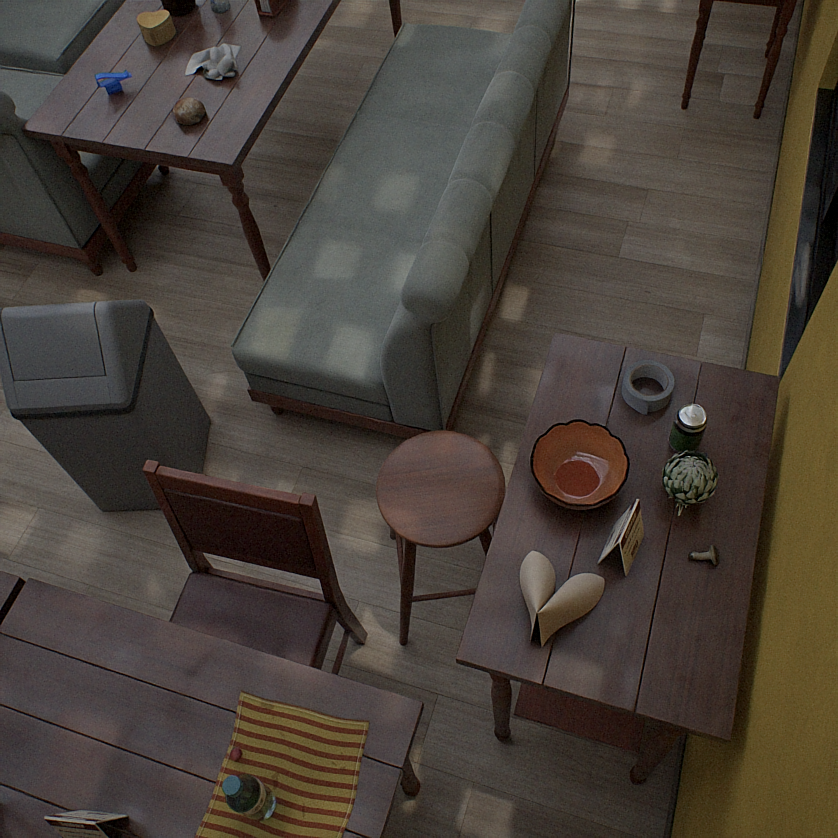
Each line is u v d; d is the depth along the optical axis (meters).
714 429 1.860
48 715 1.799
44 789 1.720
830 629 1.182
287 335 2.728
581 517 1.778
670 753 2.360
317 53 4.186
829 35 2.706
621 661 1.614
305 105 3.983
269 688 1.787
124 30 3.123
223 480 1.929
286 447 2.998
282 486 2.916
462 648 1.654
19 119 2.863
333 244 2.922
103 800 1.698
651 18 4.099
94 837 1.604
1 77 3.609
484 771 2.378
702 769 1.934
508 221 3.011
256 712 1.762
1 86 3.567
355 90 4.009
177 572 2.781
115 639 1.875
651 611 1.660
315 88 4.044
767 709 1.443
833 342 1.593
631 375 1.905
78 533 2.890
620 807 2.300
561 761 2.374
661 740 1.863
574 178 3.574
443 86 3.303
